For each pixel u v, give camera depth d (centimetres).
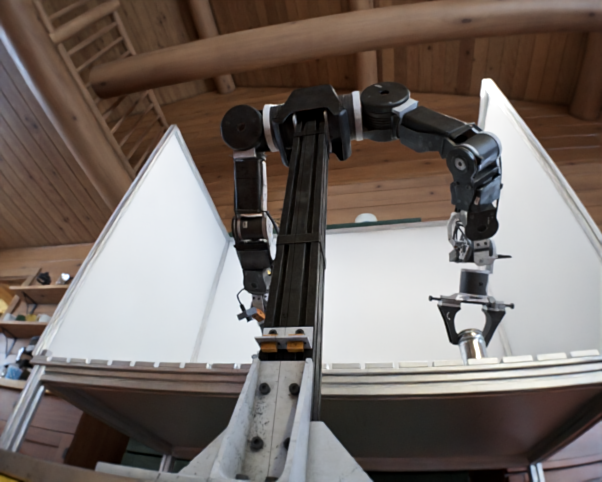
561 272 87.2
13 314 273.0
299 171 60.4
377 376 61.0
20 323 233.7
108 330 104.6
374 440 93.4
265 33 223.9
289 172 60.8
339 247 181.9
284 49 225.2
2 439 64.4
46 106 214.5
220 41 230.0
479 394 57.0
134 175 297.7
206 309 168.6
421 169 301.3
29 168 260.0
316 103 71.8
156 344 128.2
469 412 72.9
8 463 19.6
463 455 102.3
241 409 30.6
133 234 120.8
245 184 78.1
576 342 80.5
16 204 291.1
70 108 220.8
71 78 218.4
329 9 378.7
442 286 153.7
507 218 122.6
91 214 291.8
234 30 452.3
